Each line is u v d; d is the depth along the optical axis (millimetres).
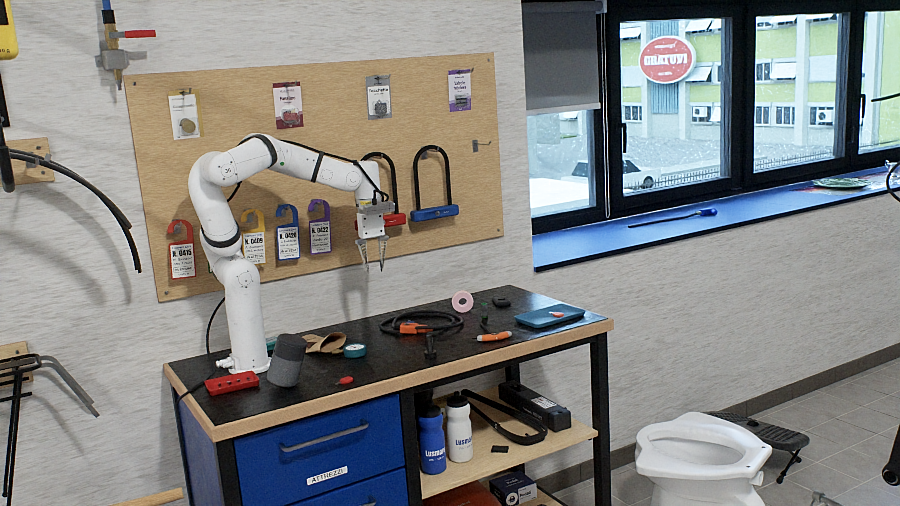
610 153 3661
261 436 1961
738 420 3400
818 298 3894
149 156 2234
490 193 2824
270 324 2505
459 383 2904
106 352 2272
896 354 4304
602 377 2500
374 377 2113
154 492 2406
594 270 3141
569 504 3119
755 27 3983
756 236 3591
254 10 2325
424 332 2434
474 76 2716
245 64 2337
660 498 2801
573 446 3237
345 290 2616
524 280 2976
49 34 2073
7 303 2125
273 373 2054
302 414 1982
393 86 2572
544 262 3035
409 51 2593
